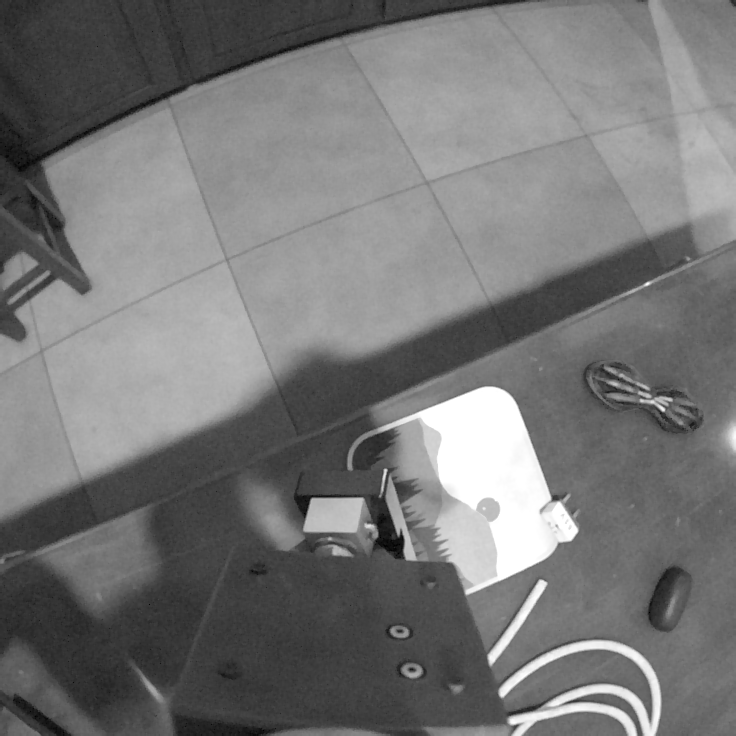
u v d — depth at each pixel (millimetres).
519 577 475
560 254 1478
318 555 191
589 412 501
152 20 1099
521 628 468
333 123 1501
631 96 1596
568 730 453
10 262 1390
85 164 1446
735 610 479
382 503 240
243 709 111
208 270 1416
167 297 1399
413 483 479
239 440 1357
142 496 1322
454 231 1469
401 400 493
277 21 1310
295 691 120
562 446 494
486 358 504
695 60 1665
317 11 1330
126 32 1096
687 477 497
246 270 1421
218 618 146
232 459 1349
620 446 498
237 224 1439
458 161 1503
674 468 498
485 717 114
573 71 1593
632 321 517
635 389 486
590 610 473
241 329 1398
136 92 1337
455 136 1516
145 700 437
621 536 485
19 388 1340
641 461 497
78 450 1327
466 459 485
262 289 1416
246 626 144
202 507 469
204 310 1400
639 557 483
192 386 1370
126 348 1374
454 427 488
